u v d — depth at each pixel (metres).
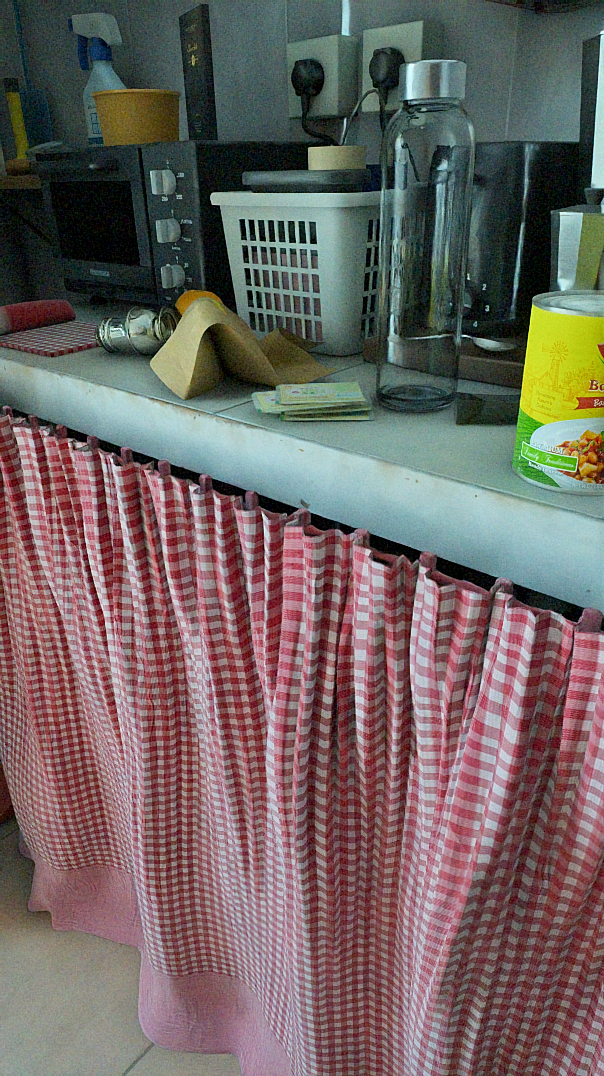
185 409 0.576
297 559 0.492
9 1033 0.951
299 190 0.687
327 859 0.570
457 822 0.449
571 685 0.383
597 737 0.382
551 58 0.748
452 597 0.415
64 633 0.853
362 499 0.485
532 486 0.421
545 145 0.629
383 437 0.503
